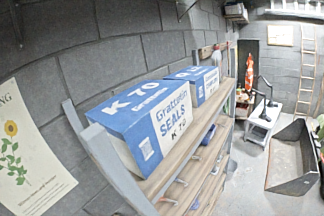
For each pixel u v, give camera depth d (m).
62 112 0.340
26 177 0.198
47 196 0.251
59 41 0.296
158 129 0.332
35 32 0.216
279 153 1.826
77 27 0.337
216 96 0.675
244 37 2.746
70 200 0.335
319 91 2.037
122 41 0.511
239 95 2.726
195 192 0.544
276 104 2.276
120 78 0.535
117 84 0.527
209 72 0.639
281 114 2.822
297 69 2.261
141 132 0.281
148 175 0.307
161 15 0.678
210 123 0.538
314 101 2.196
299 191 1.026
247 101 2.434
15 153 0.179
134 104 0.343
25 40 0.193
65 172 0.336
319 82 1.977
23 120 0.216
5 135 0.155
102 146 0.160
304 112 2.458
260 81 2.958
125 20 0.499
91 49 0.404
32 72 0.235
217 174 1.038
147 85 0.480
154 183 0.288
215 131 0.933
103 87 0.472
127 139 0.244
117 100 0.392
